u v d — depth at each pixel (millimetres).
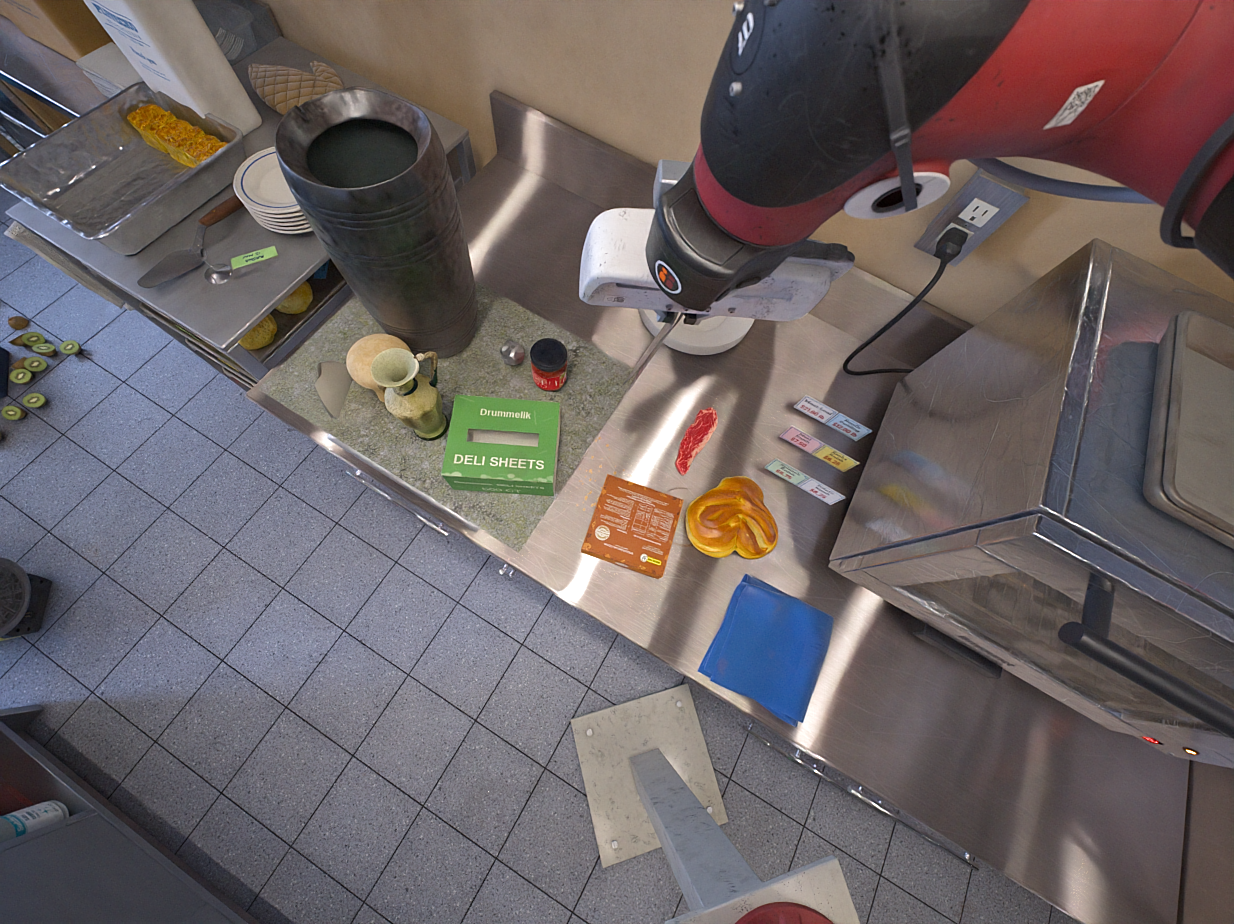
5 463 1539
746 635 666
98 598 1420
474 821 1303
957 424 562
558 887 1266
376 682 1406
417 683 1414
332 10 912
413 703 1394
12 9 931
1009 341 554
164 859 1110
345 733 1352
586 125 833
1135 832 620
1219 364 441
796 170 178
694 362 829
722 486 711
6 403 1611
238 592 1461
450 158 1087
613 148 836
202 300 722
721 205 226
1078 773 641
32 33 975
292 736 1338
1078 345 446
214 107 786
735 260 240
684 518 725
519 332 817
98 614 1405
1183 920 584
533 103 852
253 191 738
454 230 581
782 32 148
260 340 816
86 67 898
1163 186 169
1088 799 630
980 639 583
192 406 1665
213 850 1230
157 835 1230
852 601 701
